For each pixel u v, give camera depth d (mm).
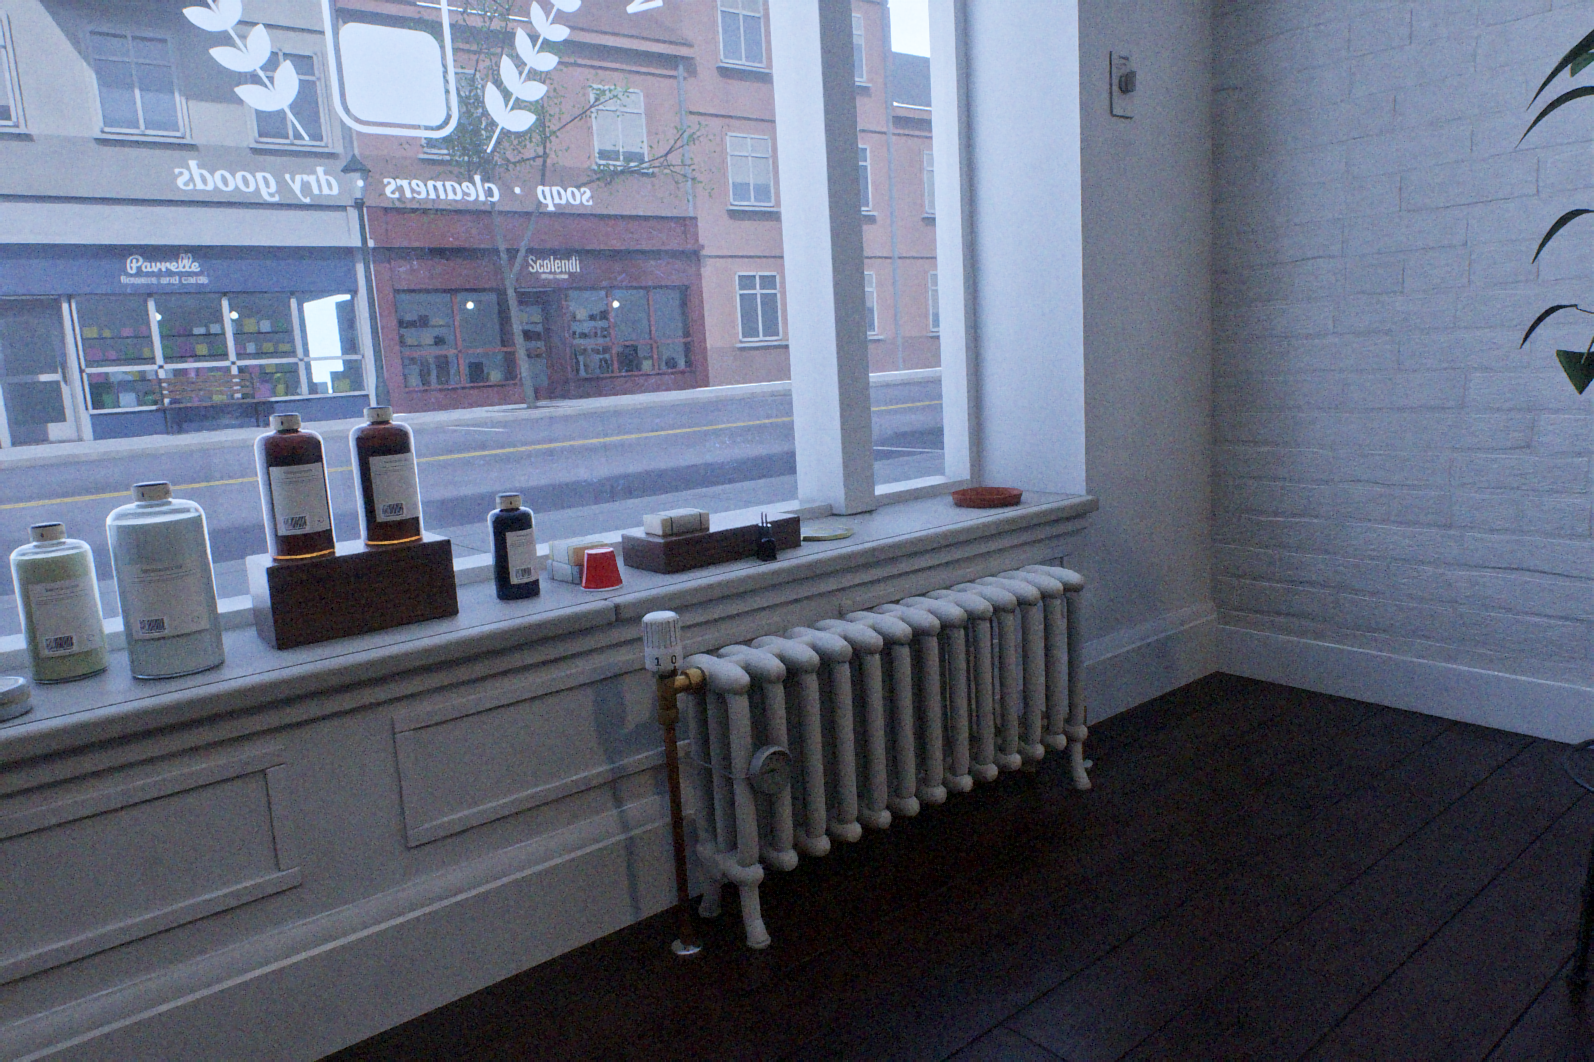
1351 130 2028
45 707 1089
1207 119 2225
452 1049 1232
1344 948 1322
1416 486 2033
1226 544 2351
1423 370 1994
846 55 1899
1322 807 1705
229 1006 1164
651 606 1439
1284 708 2147
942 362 2270
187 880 1144
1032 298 2105
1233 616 2361
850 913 1474
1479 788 1738
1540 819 1621
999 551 1930
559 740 1408
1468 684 2002
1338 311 2096
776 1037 1218
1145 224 2121
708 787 1455
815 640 1483
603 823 1451
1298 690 2246
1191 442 2293
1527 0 1787
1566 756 1299
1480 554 1963
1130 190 2081
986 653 1645
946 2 2123
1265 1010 1213
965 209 2179
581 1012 1287
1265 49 2130
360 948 1249
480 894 1337
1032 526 1960
